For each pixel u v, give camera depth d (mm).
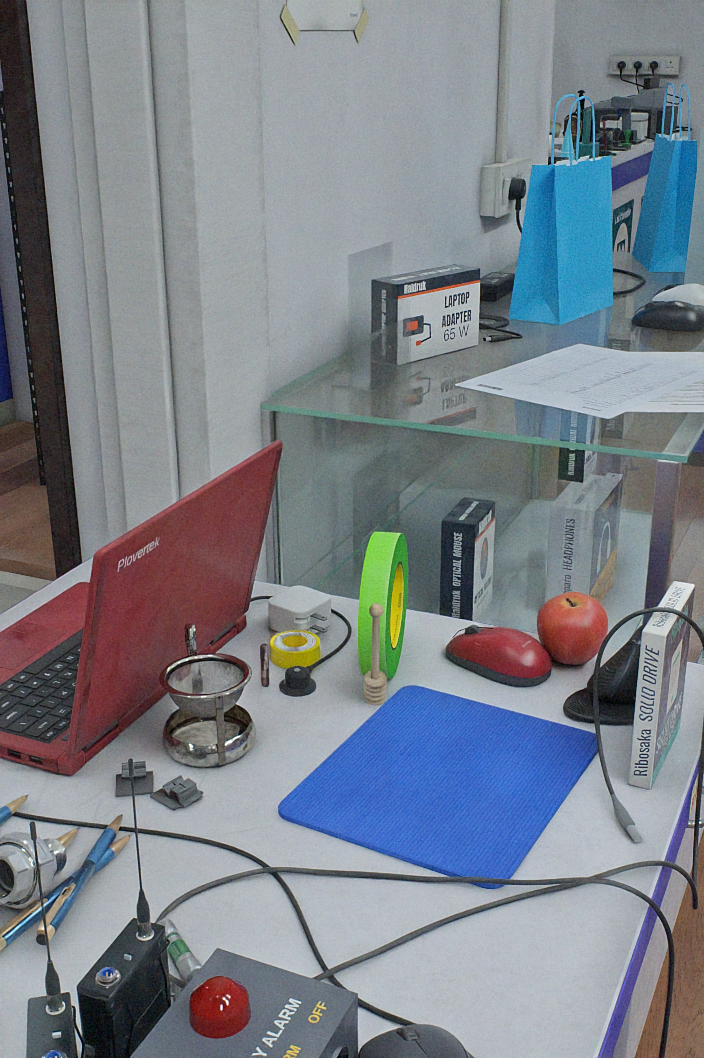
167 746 984
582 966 766
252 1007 664
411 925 803
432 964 769
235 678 1007
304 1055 633
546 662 1097
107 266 1280
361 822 901
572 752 986
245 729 1026
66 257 1331
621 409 1372
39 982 757
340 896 830
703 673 1115
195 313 1270
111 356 1334
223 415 1336
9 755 986
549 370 1534
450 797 929
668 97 5870
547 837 889
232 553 1100
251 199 1322
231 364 1336
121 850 879
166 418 1316
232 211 1289
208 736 1019
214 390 1310
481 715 1041
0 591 3184
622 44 5874
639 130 5087
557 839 887
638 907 817
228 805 929
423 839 881
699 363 1562
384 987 751
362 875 846
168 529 957
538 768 965
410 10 1667
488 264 2143
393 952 779
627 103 4951
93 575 878
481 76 1966
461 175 1950
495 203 2039
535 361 1577
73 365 1379
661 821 906
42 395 1394
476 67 1939
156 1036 646
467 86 1914
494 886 835
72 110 1247
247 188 1311
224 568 1096
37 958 776
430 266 1883
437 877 840
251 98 1290
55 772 969
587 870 854
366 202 1629
